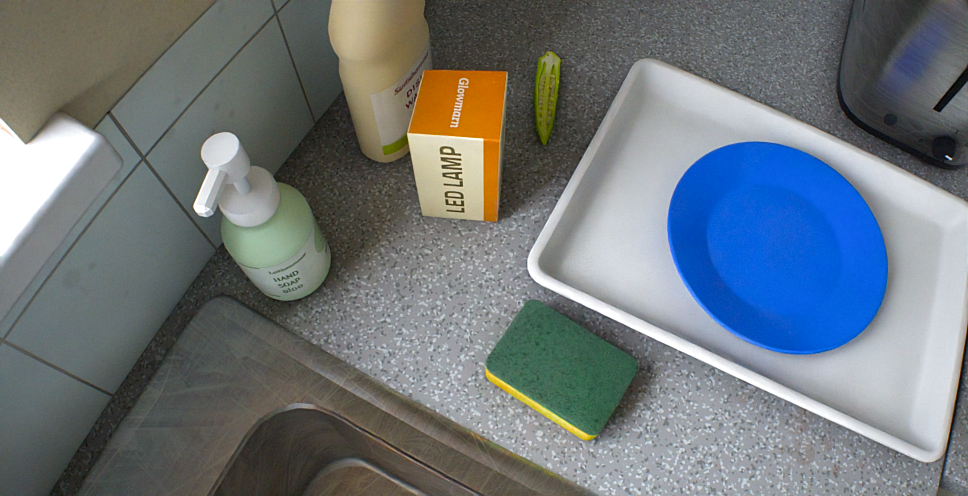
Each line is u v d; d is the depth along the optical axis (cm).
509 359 44.0
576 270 50.4
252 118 48.3
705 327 48.2
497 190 48.0
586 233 52.0
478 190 48.3
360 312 48.8
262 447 46.6
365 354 47.3
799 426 44.7
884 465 43.0
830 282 49.1
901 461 43.1
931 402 43.7
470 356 47.3
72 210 29.8
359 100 47.1
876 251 49.2
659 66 57.3
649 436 44.5
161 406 44.6
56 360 37.7
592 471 43.4
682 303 49.1
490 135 42.4
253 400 45.1
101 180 31.0
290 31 47.7
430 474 44.9
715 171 53.0
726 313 46.7
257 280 45.0
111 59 33.0
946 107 49.7
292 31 47.9
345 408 45.0
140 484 41.7
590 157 52.3
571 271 50.4
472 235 52.1
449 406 45.5
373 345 47.6
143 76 35.7
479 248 51.6
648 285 49.8
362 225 52.4
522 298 49.6
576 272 50.3
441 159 44.8
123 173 37.6
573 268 50.5
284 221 41.8
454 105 43.7
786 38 63.8
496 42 62.3
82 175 29.5
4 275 26.9
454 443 43.9
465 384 46.3
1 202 28.0
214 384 45.6
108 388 44.2
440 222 52.7
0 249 26.7
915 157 56.7
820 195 52.6
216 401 45.0
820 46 63.4
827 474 42.9
